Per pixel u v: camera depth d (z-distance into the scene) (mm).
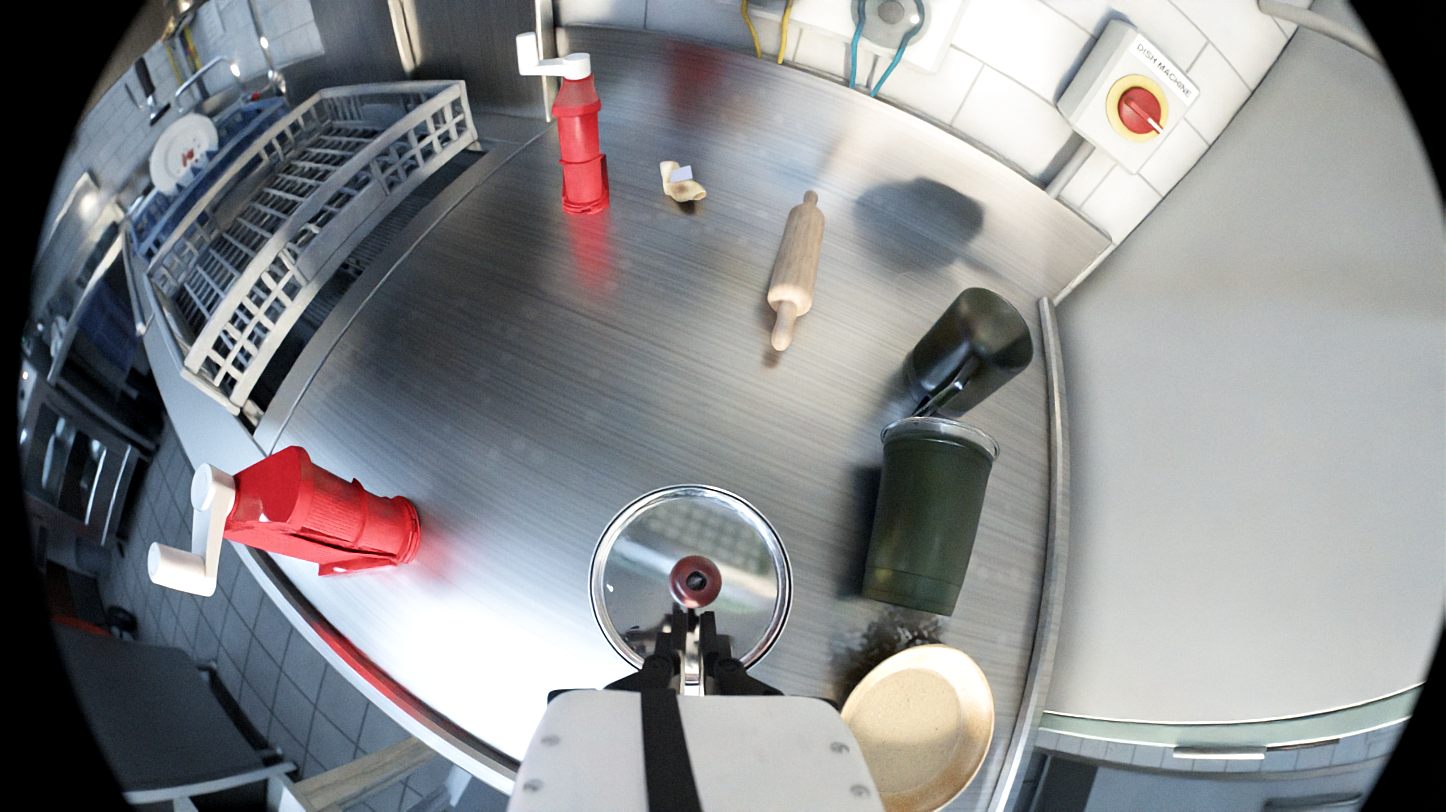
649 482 306
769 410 349
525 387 318
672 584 200
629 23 374
